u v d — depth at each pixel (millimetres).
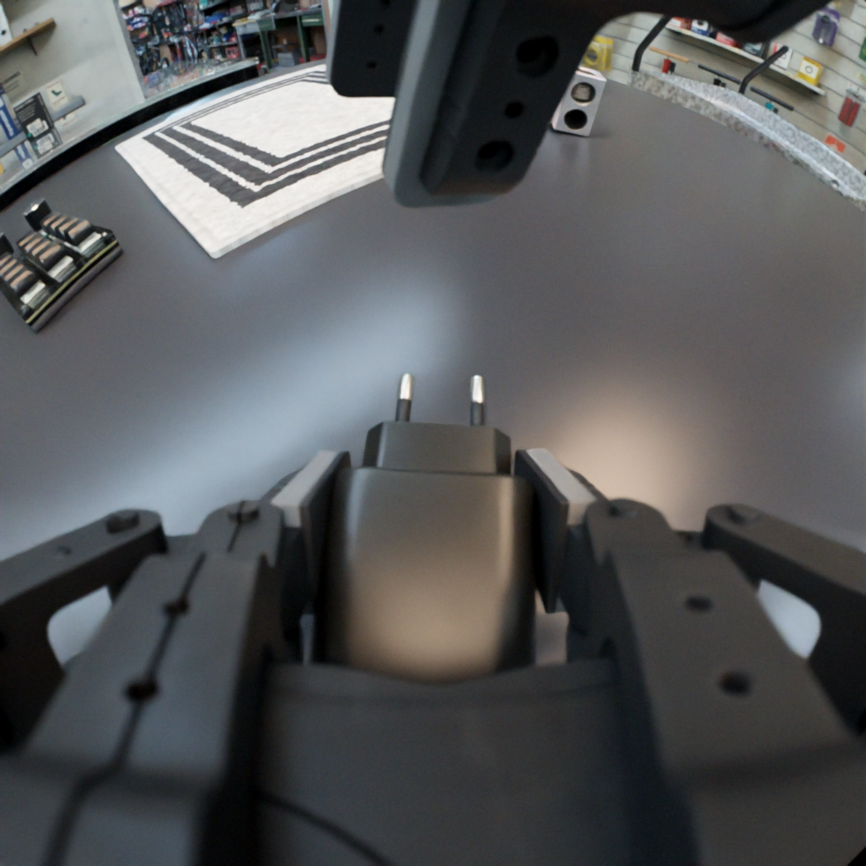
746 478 112
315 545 67
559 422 126
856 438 116
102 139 398
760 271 172
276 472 120
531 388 133
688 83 1086
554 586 66
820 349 142
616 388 132
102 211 241
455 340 145
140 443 127
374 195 205
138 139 339
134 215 226
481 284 161
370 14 58
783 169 277
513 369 137
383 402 132
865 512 99
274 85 389
